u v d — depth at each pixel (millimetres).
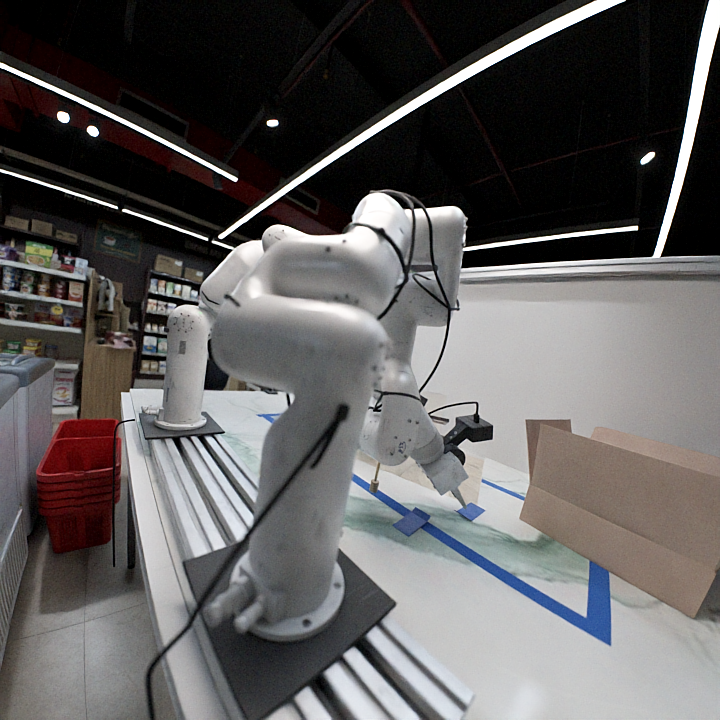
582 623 311
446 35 1712
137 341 4258
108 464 1403
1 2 1309
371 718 171
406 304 451
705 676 222
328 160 1883
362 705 179
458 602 333
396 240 294
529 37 881
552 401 837
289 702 178
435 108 2153
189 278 4717
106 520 1149
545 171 2823
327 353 200
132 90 2078
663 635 286
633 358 696
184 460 551
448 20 1608
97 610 867
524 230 3779
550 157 2612
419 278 1193
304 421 209
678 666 239
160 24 1838
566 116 2112
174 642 187
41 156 3254
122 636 808
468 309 1062
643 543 386
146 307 4275
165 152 2522
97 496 1092
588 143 2315
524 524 551
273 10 1584
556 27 818
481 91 1909
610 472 426
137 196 3240
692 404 599
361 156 2936
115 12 1719
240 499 419
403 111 1365
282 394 1457
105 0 1617
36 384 1113
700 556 320
